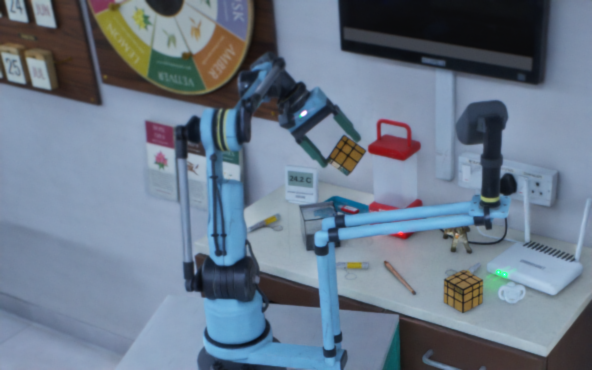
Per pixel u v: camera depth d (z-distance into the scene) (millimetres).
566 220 2127
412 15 1981
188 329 1906
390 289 2003
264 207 2315
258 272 1645
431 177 2251
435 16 1955
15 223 3212
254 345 1684
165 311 1960
